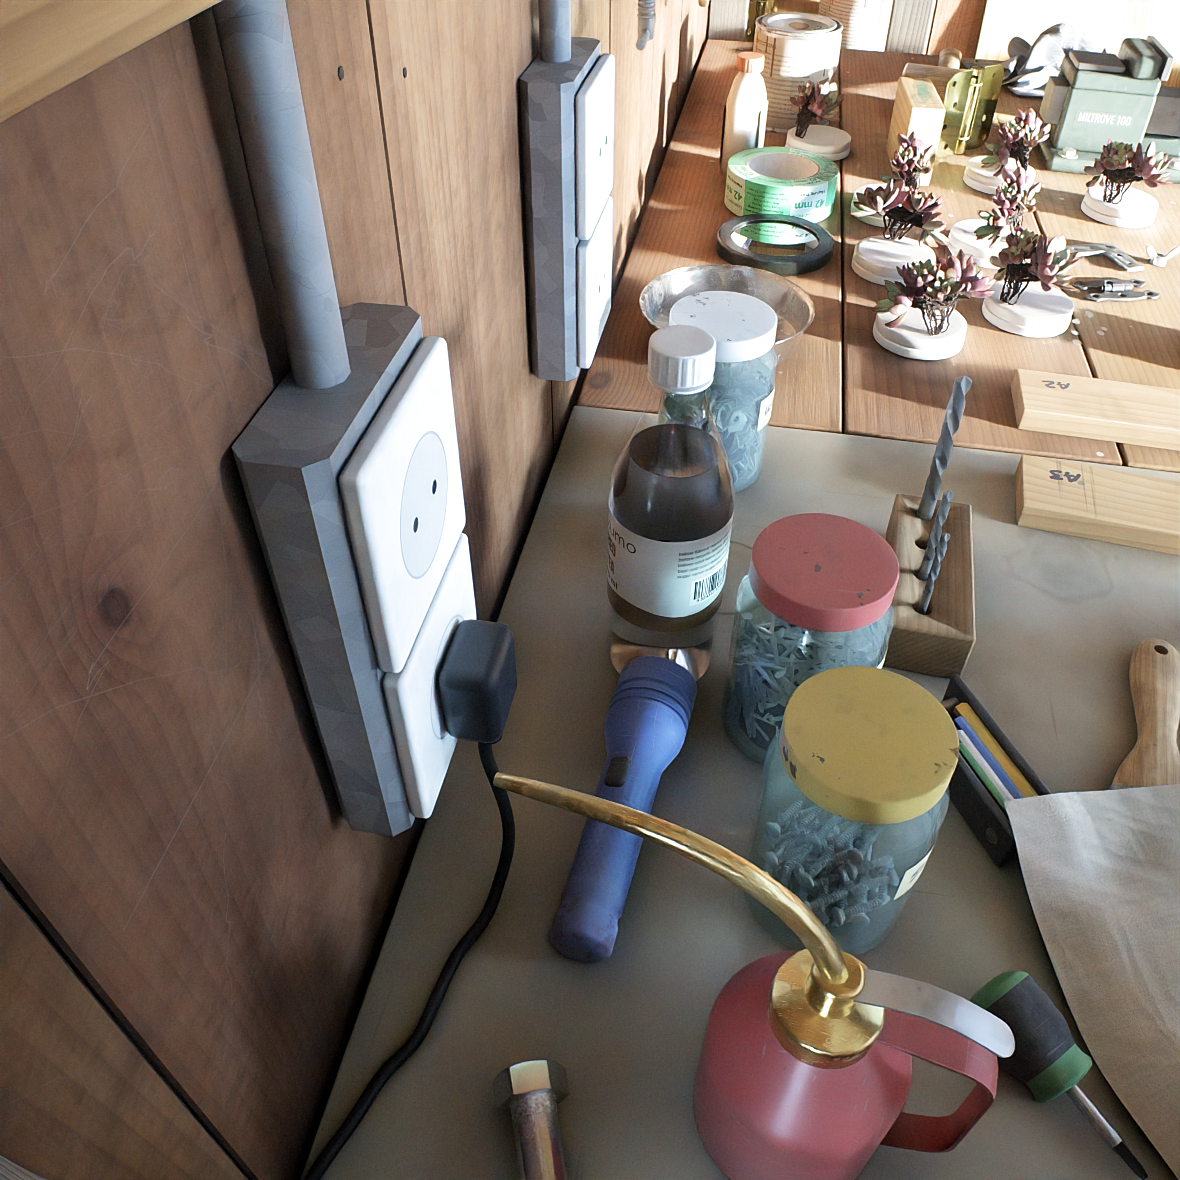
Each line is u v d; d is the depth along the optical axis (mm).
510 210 551
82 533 220
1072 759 548
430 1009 441
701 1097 388
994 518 701
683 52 1322
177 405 252
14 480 197
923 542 633
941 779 386
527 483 692
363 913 453
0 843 205
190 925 292
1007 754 521
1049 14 2044
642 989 454
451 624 391
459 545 394
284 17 237
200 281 254
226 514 284
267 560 306
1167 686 567
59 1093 234
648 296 866
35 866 218
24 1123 221
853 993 320
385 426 299
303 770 364
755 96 1089
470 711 383
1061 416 766
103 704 236
